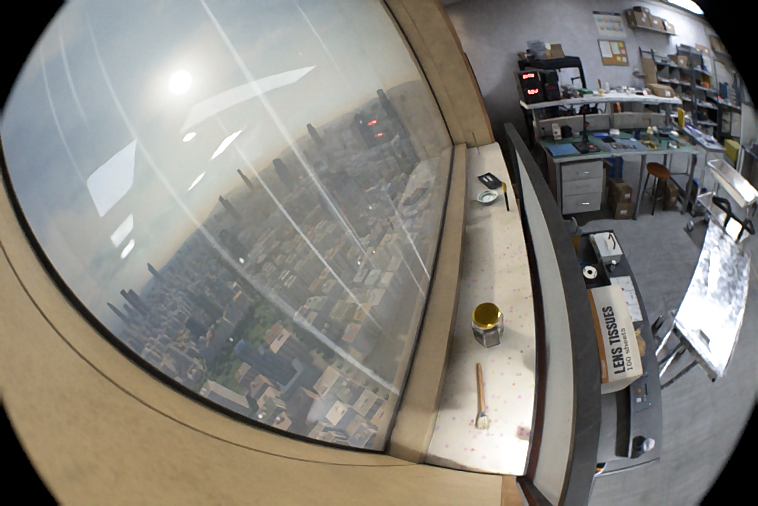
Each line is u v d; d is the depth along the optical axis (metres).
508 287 0.606
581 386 0.138
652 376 0.300
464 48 2.393
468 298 0.650
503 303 0.580
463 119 1.272
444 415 0.447
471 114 1.229
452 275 0.676
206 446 0.080
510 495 0.135
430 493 0.148
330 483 0.119
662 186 1.125
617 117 1.177
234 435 0.127
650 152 0.877
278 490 0.075
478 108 1.183
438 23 0.856
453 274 0.677
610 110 1.160
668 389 0.472
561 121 1.542
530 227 0.708
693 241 0.748
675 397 0.393
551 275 0.393
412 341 0.582
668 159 1.313
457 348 0.558
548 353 0.420
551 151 1.472
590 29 1.230
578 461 0.092
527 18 1.641
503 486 0.182
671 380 0.312
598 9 0.868
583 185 1.438
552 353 0.365
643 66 1.023
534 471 0.278
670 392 0.447
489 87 2.722
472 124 1.275
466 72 1.040
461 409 0.439
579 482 0.077
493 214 0.849
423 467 0.319
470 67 1.114
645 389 0.291
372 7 0.635
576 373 0.151
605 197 1.730
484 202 0.895
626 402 0.132
